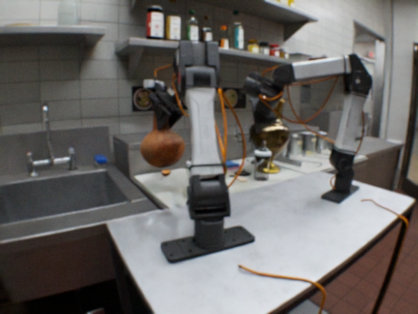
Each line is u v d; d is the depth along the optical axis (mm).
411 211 755
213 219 507
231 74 1692
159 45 1096
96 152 1281
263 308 361
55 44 1040
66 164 1201
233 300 380
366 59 6175
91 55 1182
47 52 1057
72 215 718
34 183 1012
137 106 1379
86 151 1250
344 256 485
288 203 762
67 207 1115
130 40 1018
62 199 1097
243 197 809
